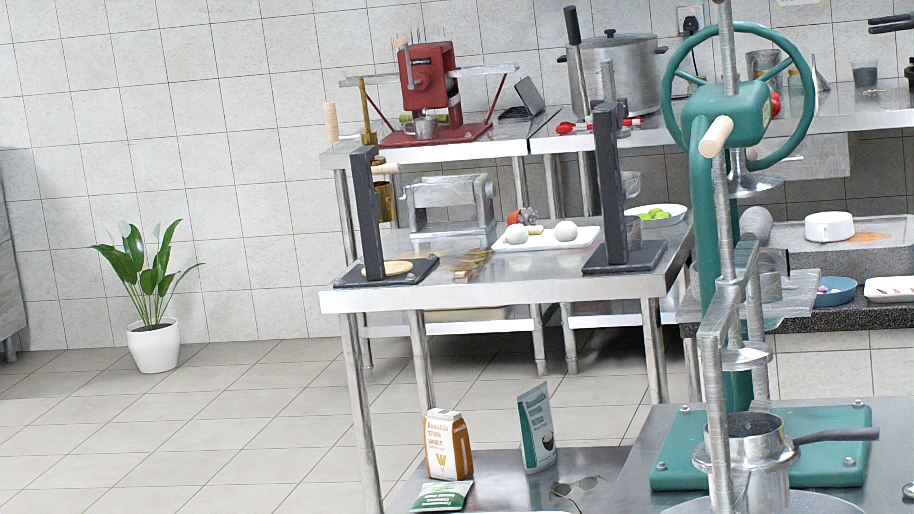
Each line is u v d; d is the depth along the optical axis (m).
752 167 2.947
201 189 6.845
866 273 4.053
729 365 2.239
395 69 6.531
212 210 6.855
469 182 4.564
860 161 6.189
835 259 4.063
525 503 4.416
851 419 2.914
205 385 6.445
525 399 4.585
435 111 6.532
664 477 2.786
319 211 6.745
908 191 6.173
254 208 6.809
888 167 6.170
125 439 5.957
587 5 6.295
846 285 4.020
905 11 6.027
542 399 4.634
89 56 6.827
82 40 6.817
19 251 7.112
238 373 6.540
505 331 6.048
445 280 4.167
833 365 3.970
